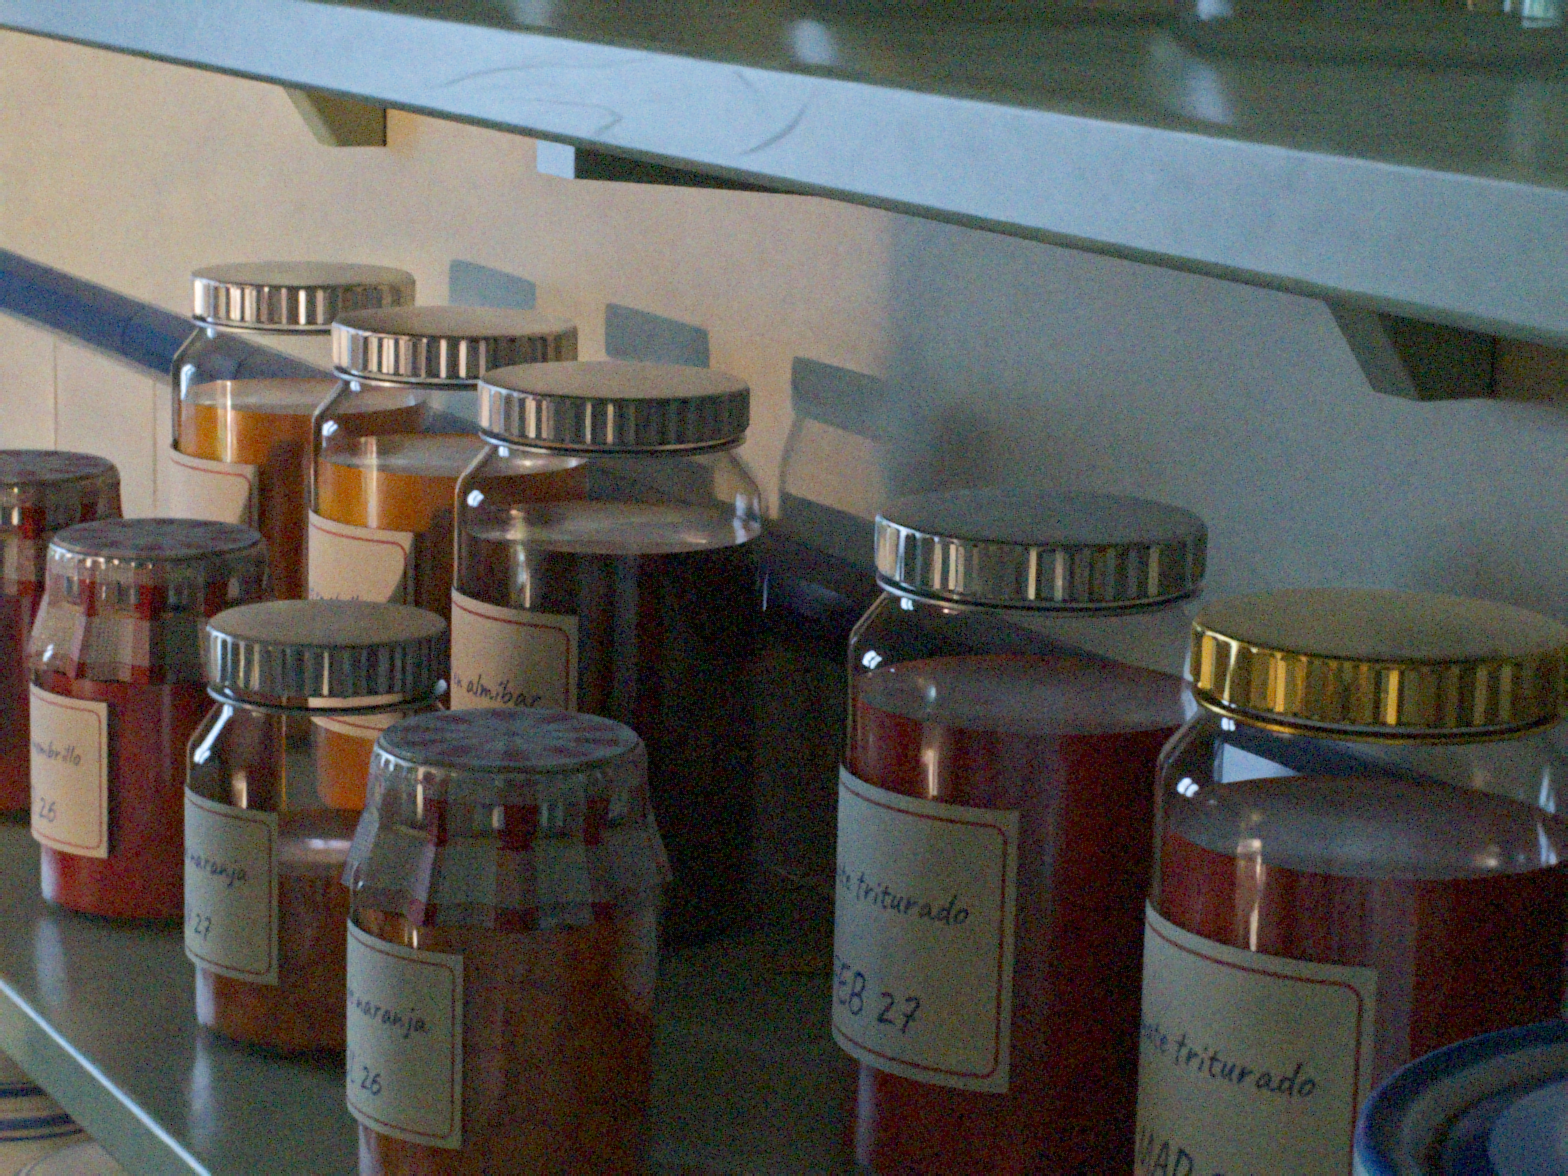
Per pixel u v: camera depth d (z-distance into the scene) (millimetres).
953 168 614
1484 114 581
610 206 1360
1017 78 634
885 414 1196
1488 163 498
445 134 1486
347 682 1039
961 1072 944
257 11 886
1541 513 918
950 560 934
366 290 1391
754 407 1273
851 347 1212
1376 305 519
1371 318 914
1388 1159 581
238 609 1081
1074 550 925
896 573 949
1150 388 1063
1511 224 492
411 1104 927
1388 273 515
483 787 913
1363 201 519
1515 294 492
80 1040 1070
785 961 1155
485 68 774
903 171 628
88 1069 1053
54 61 1913
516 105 762
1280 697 813
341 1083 1040
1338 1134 816
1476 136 538
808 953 1171
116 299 1828
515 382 1162
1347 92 622
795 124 660
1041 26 800
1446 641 825
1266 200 539
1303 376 1000
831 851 1230
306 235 1623
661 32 740
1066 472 1105
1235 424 1028
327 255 1604
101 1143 1047
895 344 1187
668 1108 1027
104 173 1855
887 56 684
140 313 1791
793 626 1225
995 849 932
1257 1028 820
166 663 1160
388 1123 932
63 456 1326
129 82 1814
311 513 1298
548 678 1146
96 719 1163
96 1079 1047
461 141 1473
